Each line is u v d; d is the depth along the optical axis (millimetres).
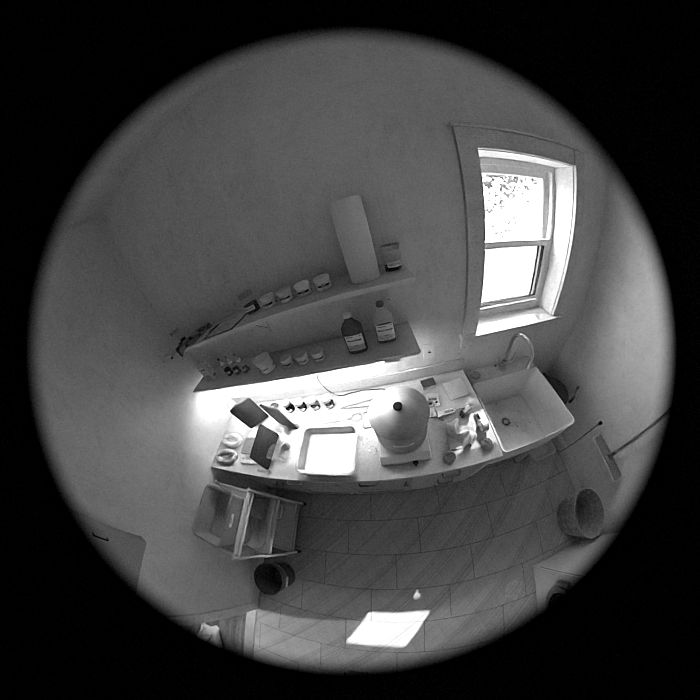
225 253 674
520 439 883
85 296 368
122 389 573
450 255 673
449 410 902
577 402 822
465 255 664
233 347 1049
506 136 286
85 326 380
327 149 430
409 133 374
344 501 1381
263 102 272
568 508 523
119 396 546
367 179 505
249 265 720
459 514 1019
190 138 300
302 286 647
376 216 596
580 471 662
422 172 470
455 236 617
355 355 819
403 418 684
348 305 857
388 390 821
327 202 564
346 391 1252
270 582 775
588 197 300
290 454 982
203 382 1061
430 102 273
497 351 1018
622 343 413
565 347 944
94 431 352
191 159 367
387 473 772
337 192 539
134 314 693
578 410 805
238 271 736
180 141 293
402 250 679
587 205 330
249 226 607
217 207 535
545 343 952
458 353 1038
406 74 200
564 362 969
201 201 503
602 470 449
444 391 1019
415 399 736
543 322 795
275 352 1052
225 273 737
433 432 858
